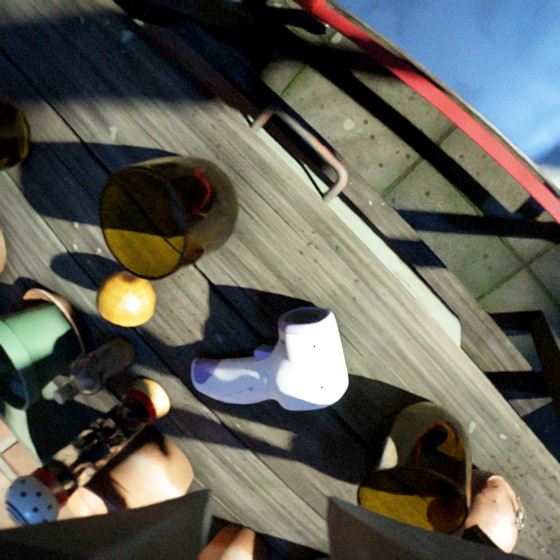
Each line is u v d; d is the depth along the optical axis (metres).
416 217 1.032
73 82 0.331
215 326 0.362
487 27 0.192
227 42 1.060
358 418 0.333
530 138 0.204
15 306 0.515
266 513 0.442
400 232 0.771
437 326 0.292
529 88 0.195
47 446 0.486
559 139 0.197
